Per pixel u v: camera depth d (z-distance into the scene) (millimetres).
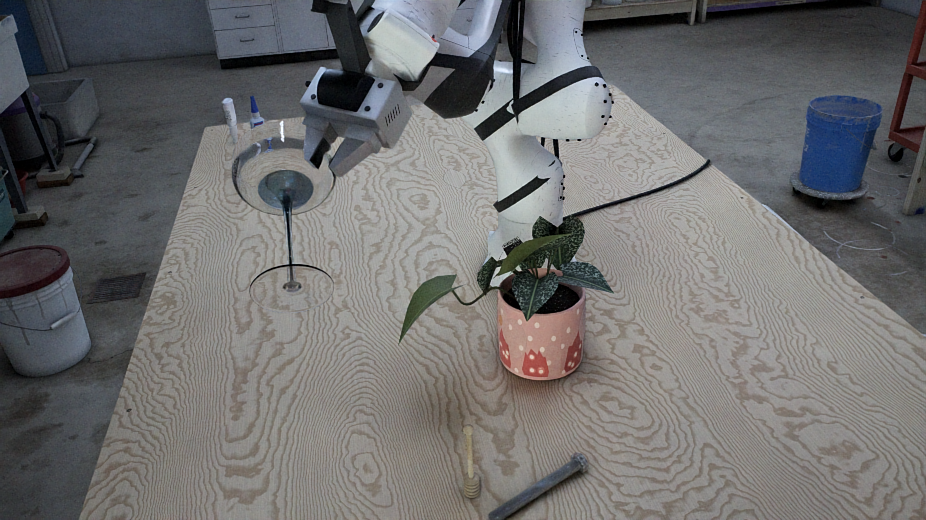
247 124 2123
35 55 6004
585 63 1116
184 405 1083
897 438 964
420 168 1794
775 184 3704
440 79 893
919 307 2751
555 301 1088
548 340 1053
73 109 4616
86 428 2385
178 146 4534
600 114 1103
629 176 1701
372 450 988
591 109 1091
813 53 5634
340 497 921
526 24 1128
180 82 5721
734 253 1385
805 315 1206
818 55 5583
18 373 2645
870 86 4920
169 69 6058
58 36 6127
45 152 4052
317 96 764
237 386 1115
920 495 883
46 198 3953
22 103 4114
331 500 917
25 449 2315
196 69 6022
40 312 2516
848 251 3118
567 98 1094
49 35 5993
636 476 929
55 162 4087
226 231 1554
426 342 1189
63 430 2382
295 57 6052
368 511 900
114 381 2587
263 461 979
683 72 5368
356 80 746
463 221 1545
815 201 3526
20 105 4103
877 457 938
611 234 1469
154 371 1156
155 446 1013
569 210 1567
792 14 6722
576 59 1110
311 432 1023
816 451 951
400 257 1427
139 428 1045
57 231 3610
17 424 2416
